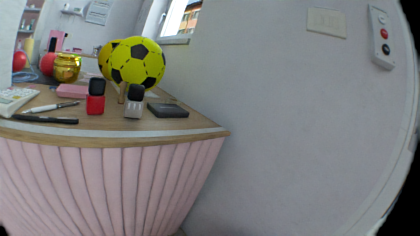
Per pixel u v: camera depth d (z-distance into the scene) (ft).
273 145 1.029
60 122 0.516
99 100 0.757
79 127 0.577
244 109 1.302
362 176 0.337
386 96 0.267
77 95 0.869
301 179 0.768
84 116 0.696
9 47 0.343
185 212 1.370
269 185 0.972
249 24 1.303
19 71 0.742
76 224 0.534
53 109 0.594
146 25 4.325
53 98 0.709
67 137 0.463
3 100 0.256
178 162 0.934
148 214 0.986
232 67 1.456
